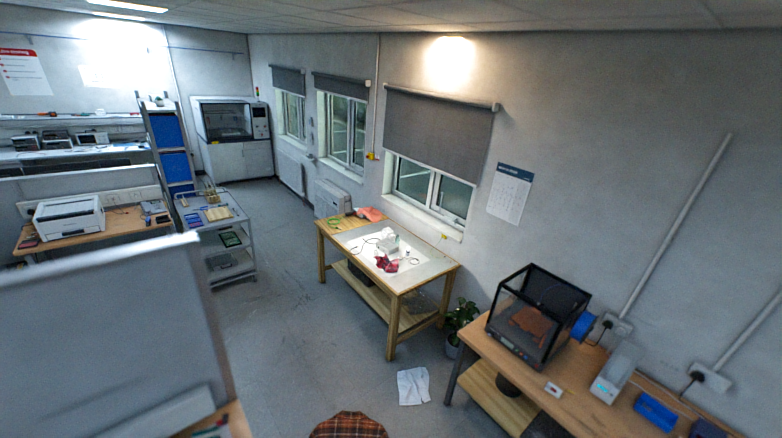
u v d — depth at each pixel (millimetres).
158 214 3176
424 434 2197
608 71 1656
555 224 2077
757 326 1448
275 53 4935
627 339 1899
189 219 3018
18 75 4257
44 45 4291
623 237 1786
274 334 2859
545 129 1981
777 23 1137
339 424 2194
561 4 1167
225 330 2850
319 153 4595
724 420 1626
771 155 1295
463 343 2063
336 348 2781
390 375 2588
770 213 1335
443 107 2561
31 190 2783
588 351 1981
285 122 5645
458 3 1330
